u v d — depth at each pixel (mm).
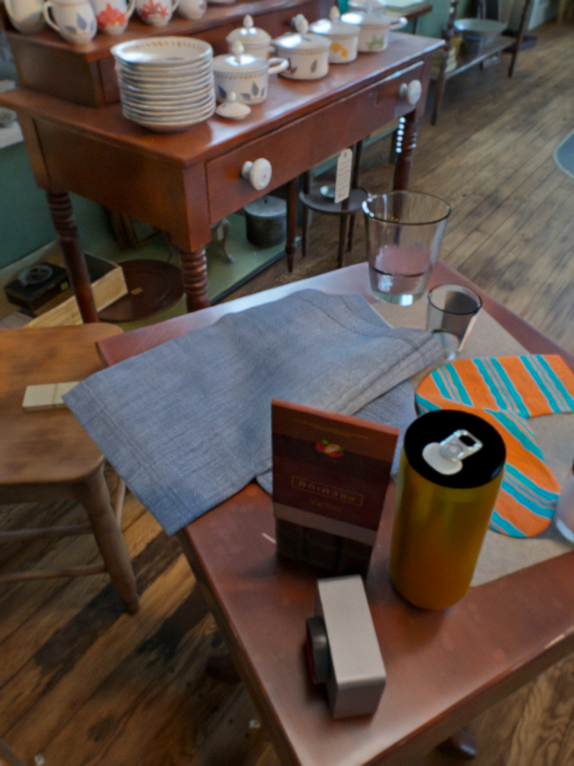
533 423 489
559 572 392
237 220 2228
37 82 1035
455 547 313
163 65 815
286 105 1003
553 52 4177
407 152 1496
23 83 1060
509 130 3019
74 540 1224
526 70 3834
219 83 973
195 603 1125
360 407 486
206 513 424
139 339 571
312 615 368
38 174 1101
